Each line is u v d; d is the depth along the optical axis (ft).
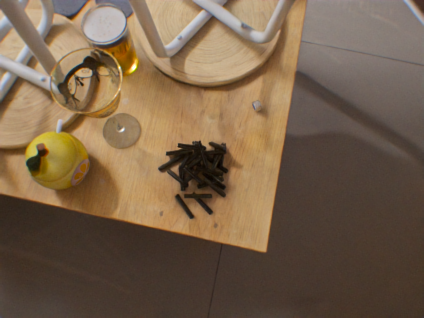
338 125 4.702
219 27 2.326
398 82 4.859
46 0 2.156
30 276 4.235
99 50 1.583
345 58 4.957
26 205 4.456
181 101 2.256
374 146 4.625
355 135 4.665
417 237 4.322
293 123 4.713
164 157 2.162
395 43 5.017
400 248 4.291
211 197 2.063
